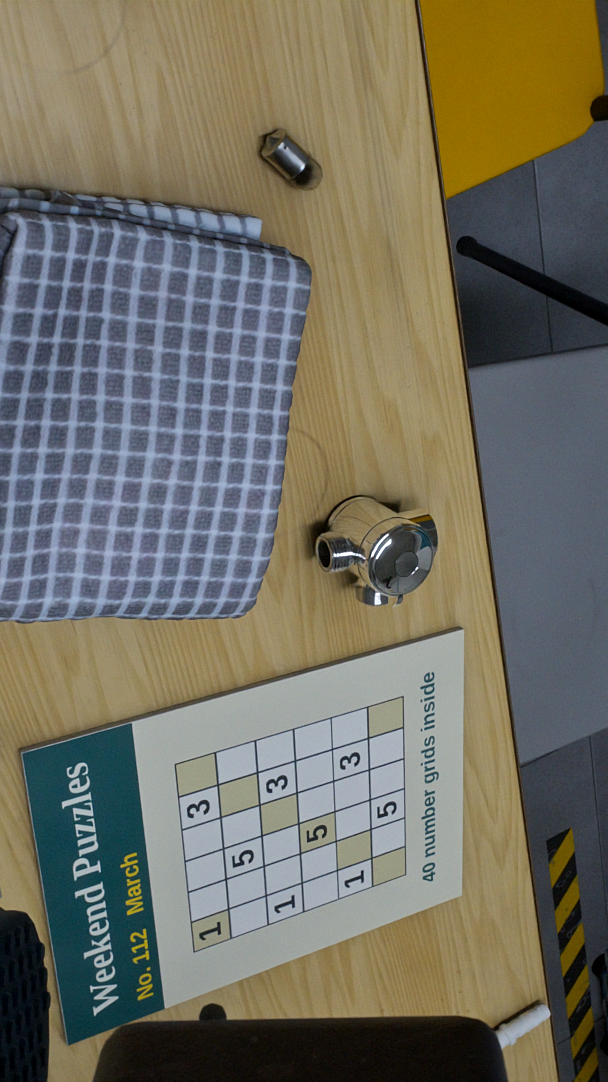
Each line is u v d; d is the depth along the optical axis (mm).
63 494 494
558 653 1131
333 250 586
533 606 1097
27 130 505
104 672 607
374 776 703
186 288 494
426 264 612
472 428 660
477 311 1517
